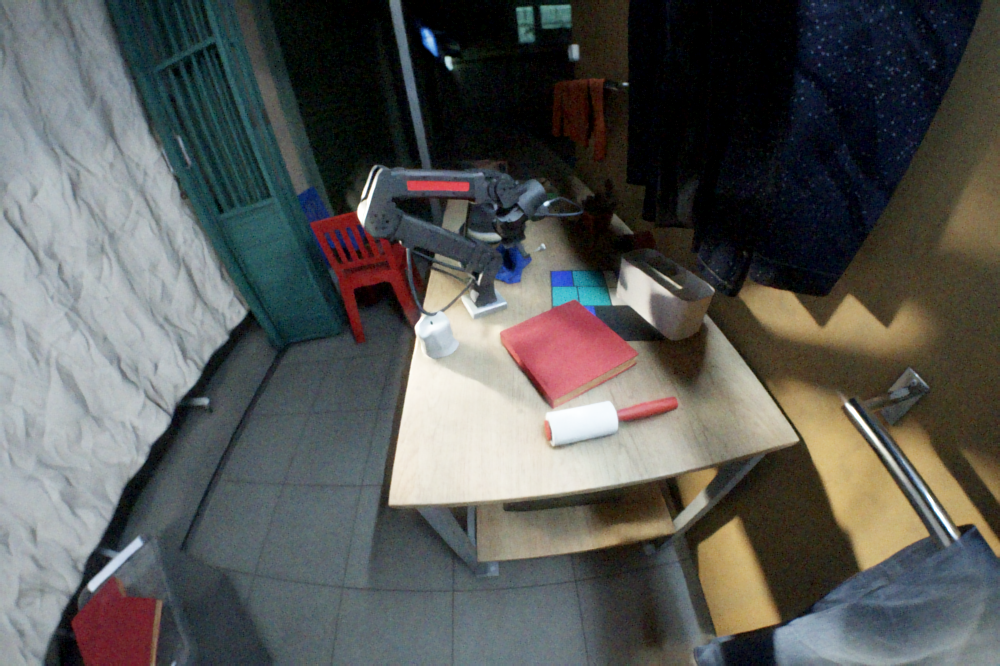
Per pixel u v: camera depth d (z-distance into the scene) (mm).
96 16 641
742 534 565
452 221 1277
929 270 206
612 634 743
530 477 456
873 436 218
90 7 601
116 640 408
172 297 1289
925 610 119
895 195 231
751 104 292
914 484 170
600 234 1039
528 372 596
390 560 986
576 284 820
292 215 1609
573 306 699
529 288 834
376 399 1575
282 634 779
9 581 368
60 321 716
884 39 144
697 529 760
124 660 384
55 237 703
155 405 1107
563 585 877
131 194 1011
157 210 1193
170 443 1436
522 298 804
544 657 722
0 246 495
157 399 1132
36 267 624
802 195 265
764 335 507
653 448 461
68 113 668
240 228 1479
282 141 1964
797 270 310
